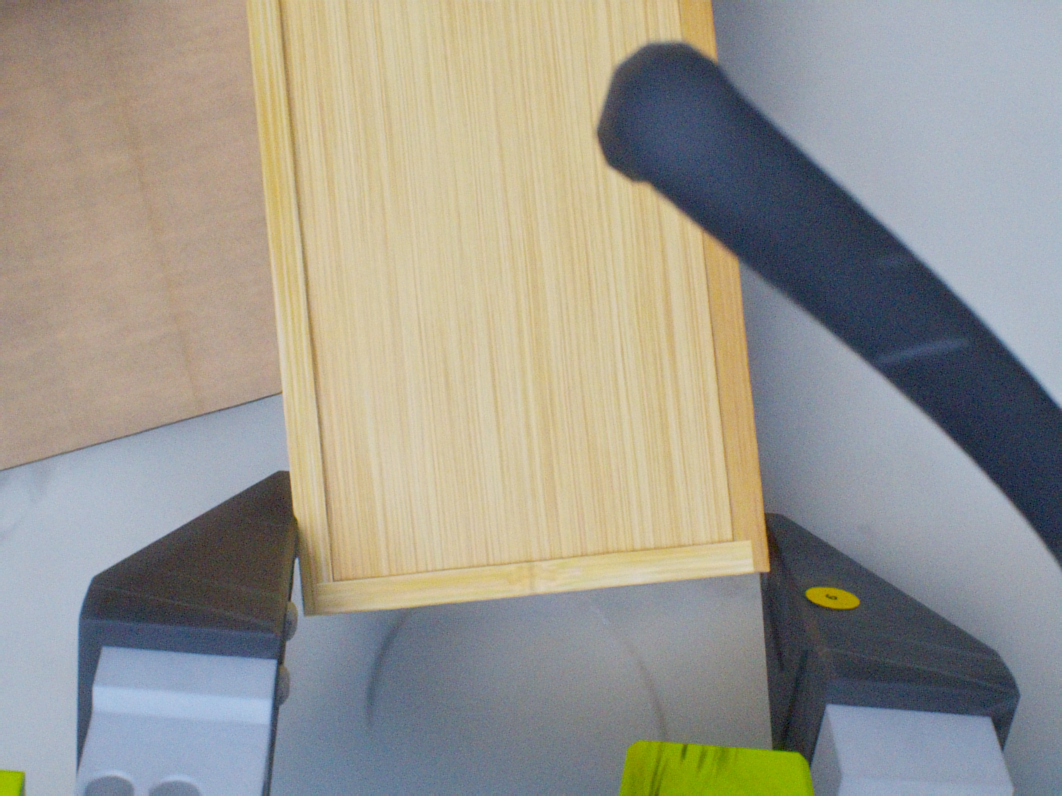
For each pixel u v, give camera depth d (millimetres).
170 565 284
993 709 279
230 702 264
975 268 383
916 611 300
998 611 380
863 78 386
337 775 387
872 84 386
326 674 388
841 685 276
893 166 385
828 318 117
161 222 389
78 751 278
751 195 107
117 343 389
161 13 391
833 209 111
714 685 383
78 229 390
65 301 390
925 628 294
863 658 281
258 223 388
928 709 278
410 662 387
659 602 384
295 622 296
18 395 390
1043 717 378
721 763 256
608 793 383
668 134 104
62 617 392
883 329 119
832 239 112
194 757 259
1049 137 383
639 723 383
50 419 389
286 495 316
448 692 386
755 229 109
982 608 380
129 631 268
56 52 392
